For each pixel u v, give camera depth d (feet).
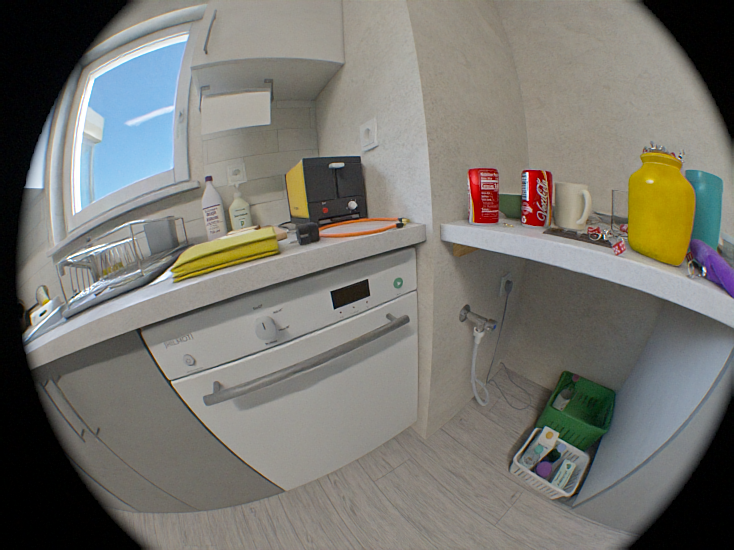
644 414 0.651
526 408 2.553
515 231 1.108
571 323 2.343
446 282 1.700
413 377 2.066
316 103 2.460
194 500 0.726
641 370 1.145
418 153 1.352
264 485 1.251
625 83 0.735
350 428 1.722
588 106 1.335
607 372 1.819
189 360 0.824
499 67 1.595
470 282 1.933
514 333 3.249
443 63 1.160
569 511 0.743
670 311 0.856
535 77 1.697
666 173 0.319
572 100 1.470
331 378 1.457
